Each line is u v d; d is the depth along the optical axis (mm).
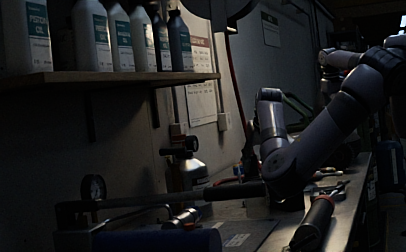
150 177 1990
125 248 1162
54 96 1474
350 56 2059
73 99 1562
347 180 1990
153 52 1668
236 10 2192
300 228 1238
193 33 2587
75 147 1547
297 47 5446
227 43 2273
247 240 1363
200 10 2237
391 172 5579
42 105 1418
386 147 5592
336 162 2306
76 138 1557
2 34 1286
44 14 1145
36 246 1327
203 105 2602
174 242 1132
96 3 1365
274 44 4346
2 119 1260
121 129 1820
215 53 2800
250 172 2035
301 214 1605
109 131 1742
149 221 1763
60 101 1499
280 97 1557
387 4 9941
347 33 8298
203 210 1713
